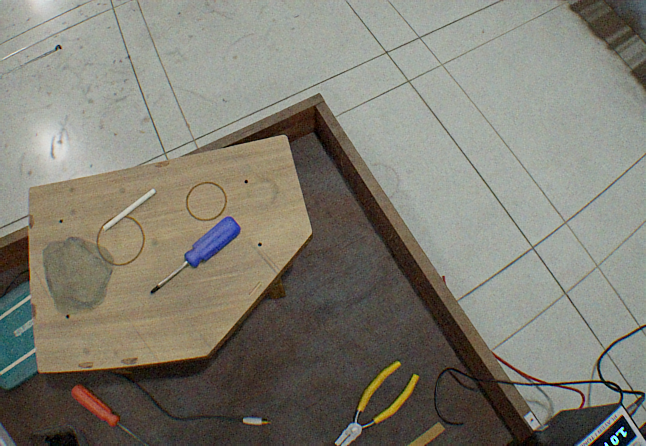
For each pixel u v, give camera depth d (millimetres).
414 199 912
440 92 1050
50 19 1166
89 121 996
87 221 628
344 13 1174
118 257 602
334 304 763
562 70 1087
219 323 560
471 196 914
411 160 959
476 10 1188
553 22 1172
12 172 915
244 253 615
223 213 646
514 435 622
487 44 1127
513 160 957
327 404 666
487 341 754
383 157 962
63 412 618
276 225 638
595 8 1206
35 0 1208
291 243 624
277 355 711
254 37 1131
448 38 1135
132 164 942
